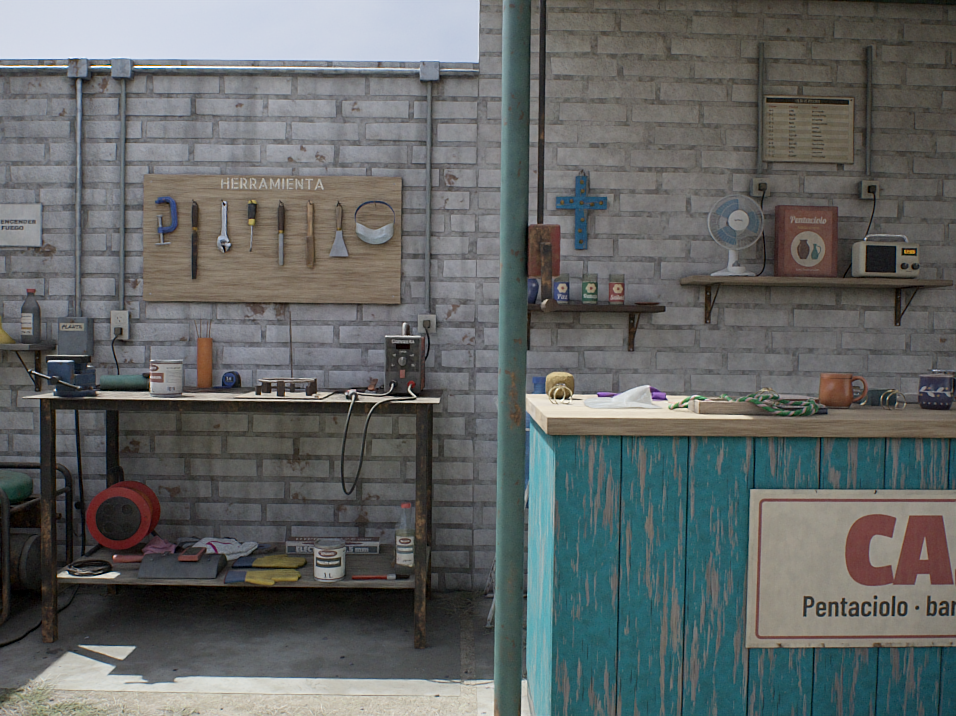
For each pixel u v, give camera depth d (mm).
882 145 3434
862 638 1856
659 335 3443
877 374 3463
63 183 3397
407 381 3019
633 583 1852
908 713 1869
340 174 3408
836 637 1855
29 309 3283
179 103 3392
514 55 1719
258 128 3399
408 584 2862
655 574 1852
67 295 3411
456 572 3462
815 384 3458
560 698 1857
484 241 3423
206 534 3442
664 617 1855
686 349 3450
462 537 3456
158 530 3440
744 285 3445
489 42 3401
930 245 3451
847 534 1849
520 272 1734
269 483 3440
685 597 1856
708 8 3409
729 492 1849
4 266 3402
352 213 3393
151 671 2596
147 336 3417
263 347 3427
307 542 3205
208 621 3062
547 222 3425
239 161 3403
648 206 3428
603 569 1850
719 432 1826
